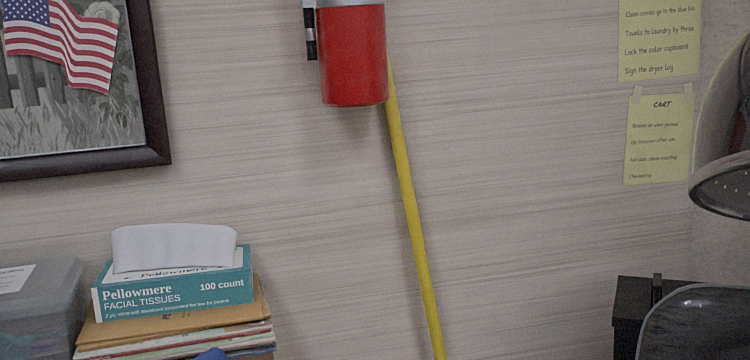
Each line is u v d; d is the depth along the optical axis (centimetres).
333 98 105.4
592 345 139.1
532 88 123.9
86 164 106.8
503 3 119.2
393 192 122.4
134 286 100.7
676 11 126.7
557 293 134.6
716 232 135.3
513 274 131.5
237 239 118.0
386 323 127.9
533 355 136.5
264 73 112.8
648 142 131.5
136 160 108.3
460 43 119.0
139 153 108.4
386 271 125.5
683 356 103.0
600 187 131.5
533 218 129.8
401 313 128.1
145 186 112.6
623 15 124.6
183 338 96.4
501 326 133.5
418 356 130.9
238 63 111.5
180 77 110.0
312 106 115.7
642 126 130.5
